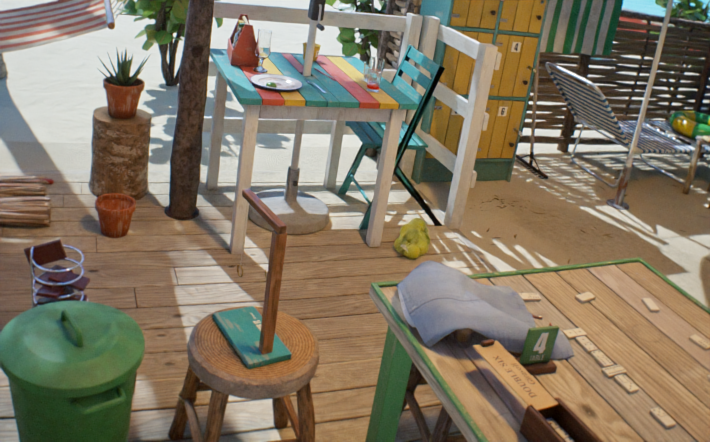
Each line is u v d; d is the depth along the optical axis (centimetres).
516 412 126.4
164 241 309.7
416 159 422.9
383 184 327.0
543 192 438.2
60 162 369.5
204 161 404.3
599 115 456.9
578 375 139.9
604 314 165.0
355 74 349.3
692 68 551.1
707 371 145.8
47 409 157.5
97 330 173.4
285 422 210.7
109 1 294.1
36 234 294.7
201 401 216.6
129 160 334.5
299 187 390.1
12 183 310.7
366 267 317.2
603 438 121.7
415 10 405.2
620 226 403.0
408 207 386.9
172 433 197.3
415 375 208.8
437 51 404.6
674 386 139.4
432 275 153.6
